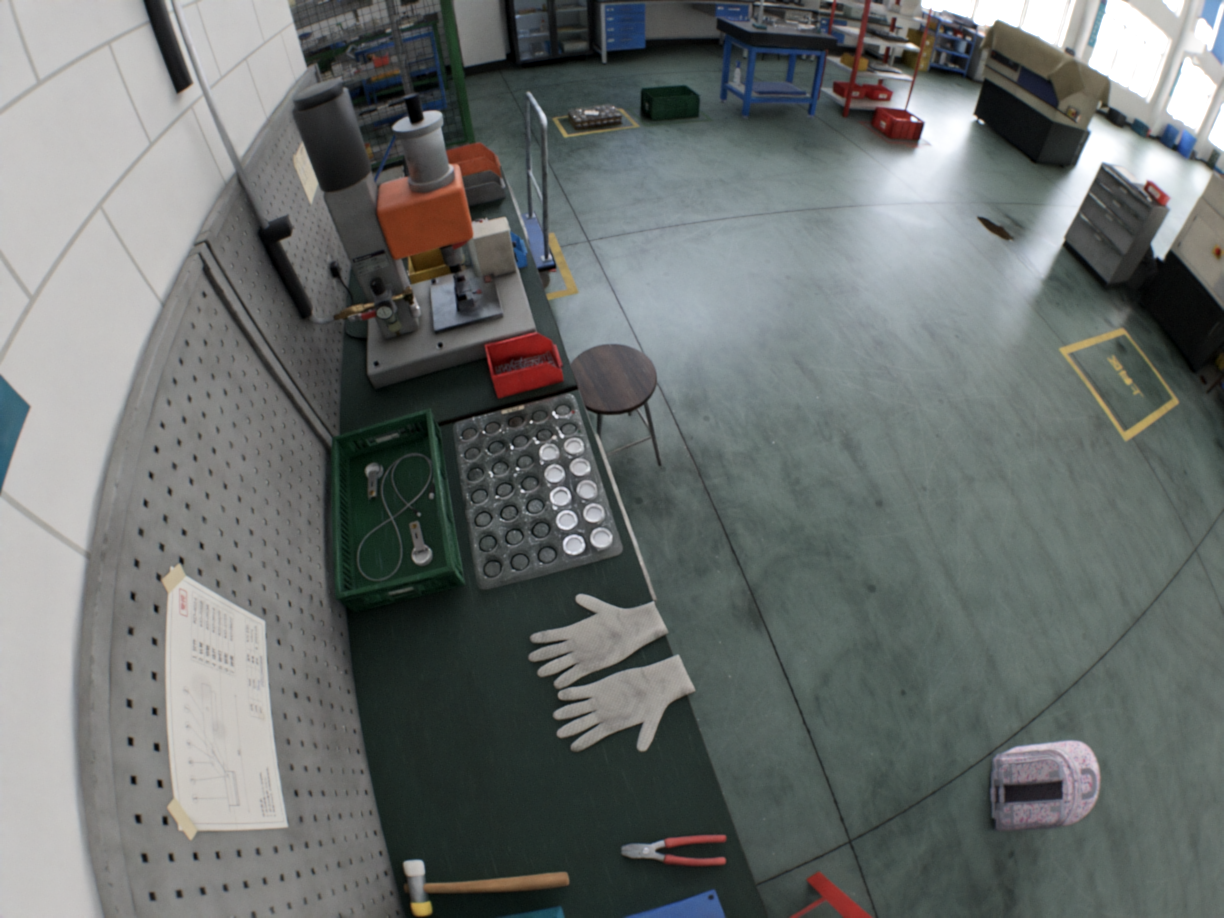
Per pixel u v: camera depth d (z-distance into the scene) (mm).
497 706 844
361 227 983
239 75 796
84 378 380
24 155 241
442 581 937
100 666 289
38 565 270
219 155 735
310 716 657
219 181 740
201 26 590
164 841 270
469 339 1244
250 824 407
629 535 1022
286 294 980
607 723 823
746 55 5151
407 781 762
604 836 717
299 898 411
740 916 624
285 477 831
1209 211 1767
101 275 413
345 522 1000
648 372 1711
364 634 911
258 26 868
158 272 545
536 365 1169
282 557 744
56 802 186
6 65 163
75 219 352
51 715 227
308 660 719
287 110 1024
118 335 449
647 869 683
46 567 280
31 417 290
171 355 532
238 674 519
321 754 640
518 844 708
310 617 778
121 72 386
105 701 279
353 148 847
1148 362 2400
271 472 780
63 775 210
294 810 506
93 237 392
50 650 255
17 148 227
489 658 892
